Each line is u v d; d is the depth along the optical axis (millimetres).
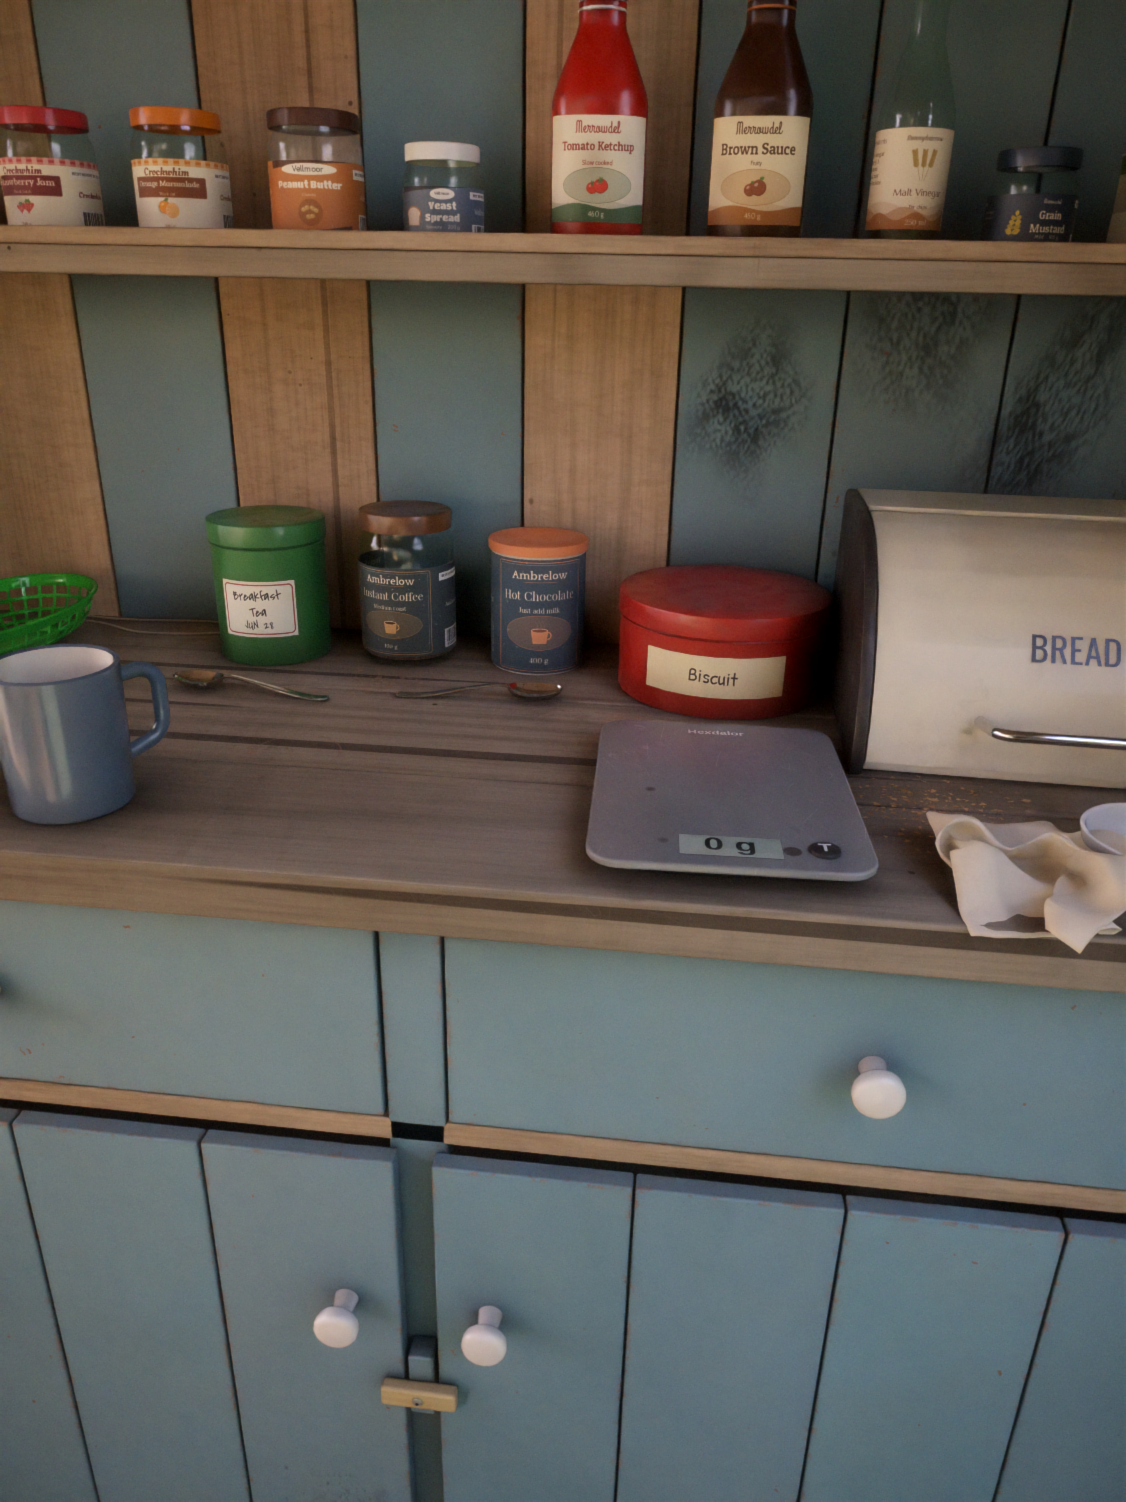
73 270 794
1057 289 725
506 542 923
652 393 955
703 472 976
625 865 614
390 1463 834
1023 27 820
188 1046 714
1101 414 919
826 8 830
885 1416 750
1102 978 592
